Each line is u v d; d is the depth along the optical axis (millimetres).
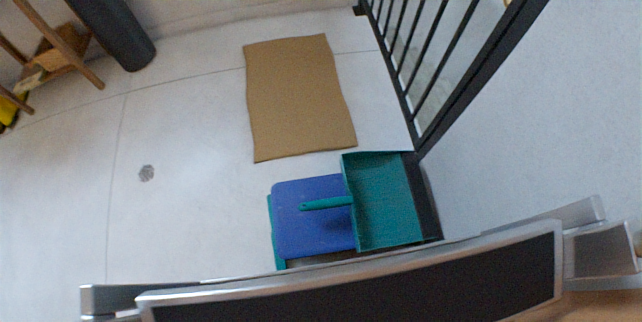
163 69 1119
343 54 1127
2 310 722
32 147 996
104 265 819
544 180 315
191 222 876
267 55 1121
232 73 1097
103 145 987
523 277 189
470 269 186
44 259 816
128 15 912
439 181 637
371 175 672
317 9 1234
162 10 1066
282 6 1186
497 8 1309
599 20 183
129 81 1104
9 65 969
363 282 182
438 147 617
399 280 184
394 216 635
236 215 885
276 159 955
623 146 190
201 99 1052
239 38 1172
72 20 935
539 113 306
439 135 686
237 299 178
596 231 158
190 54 1145
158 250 842
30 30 866
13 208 887
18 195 909
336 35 1170
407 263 186
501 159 402
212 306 177
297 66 1098
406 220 631
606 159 214
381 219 633
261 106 1024
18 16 766
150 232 863
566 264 190
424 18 1372
